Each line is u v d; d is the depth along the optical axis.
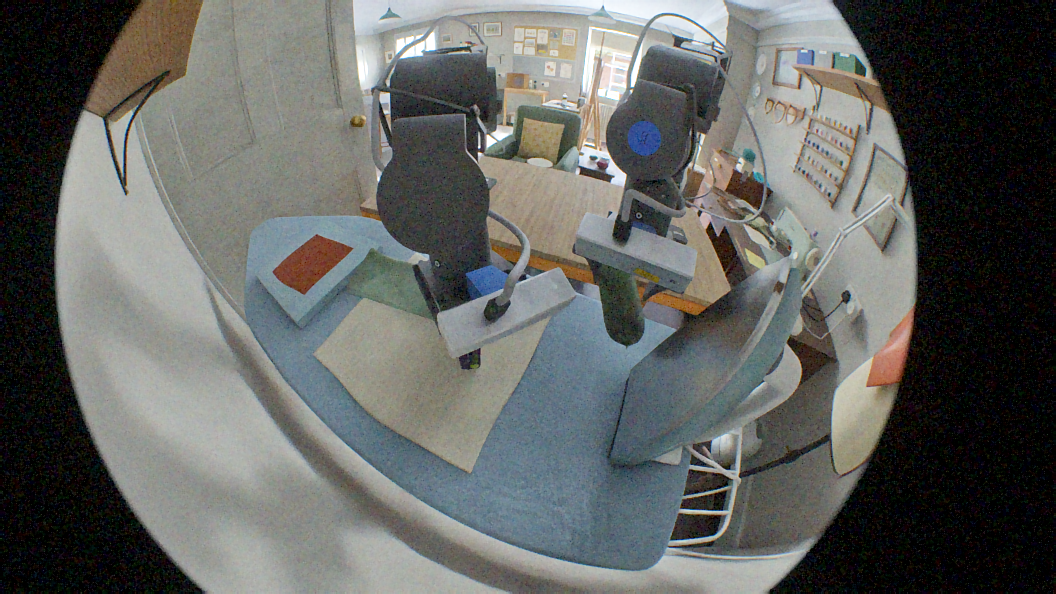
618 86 3.443
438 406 0.278
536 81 4.011
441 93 0.151
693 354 0.149
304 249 0.463
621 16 2.392
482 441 0.248
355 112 0.850
